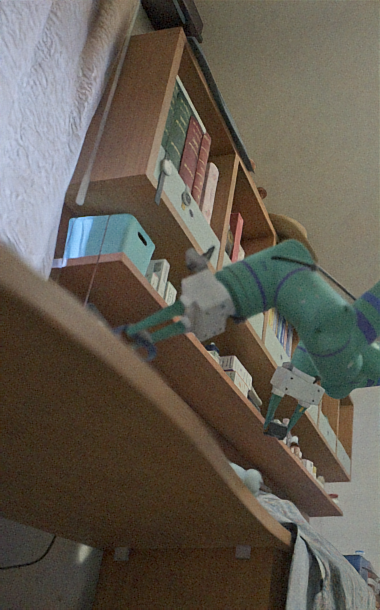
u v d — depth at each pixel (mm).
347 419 3491
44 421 654
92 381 559
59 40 1212
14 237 1082
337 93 2135
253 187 1954
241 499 950
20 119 1125
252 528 1140
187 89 1613
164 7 1779
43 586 1264
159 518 1077
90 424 660
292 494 2884
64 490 914
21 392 585
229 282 946
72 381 560
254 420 2027
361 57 2007
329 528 3625
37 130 1156
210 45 1978
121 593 1320
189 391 1823
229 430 2118
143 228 1438
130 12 1509
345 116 2223
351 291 3253
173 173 1407
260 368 2100
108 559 1360
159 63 1432
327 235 2836
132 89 1409
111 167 1306
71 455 759
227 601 1268
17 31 1040
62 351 506
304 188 2561
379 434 3820
